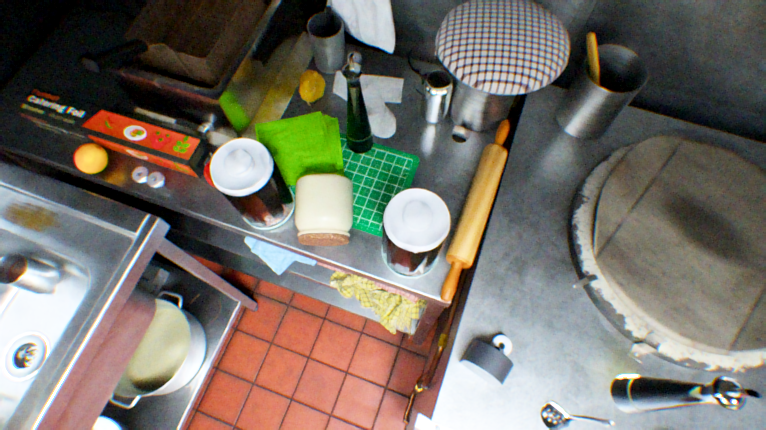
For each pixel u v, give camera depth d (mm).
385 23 964
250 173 760
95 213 905
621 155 883
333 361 1624
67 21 1172
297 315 1693
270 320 1688
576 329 785
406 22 1074
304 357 1632
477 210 869
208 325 1486
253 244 1195
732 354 726
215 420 1552
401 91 1048
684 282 782
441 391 749
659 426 720
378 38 995
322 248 902
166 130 938
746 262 796
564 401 738
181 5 1020
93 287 856
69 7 1206
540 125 957
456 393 747
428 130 1010
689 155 879
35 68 1109
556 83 1078
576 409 733
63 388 783
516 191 895
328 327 1673
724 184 854
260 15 993
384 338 1653
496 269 831
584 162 918
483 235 924
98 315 821
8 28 1073
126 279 857
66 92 1070
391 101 1040
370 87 1037
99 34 1143
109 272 866
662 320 752
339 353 1635
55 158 1001
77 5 1195
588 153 927
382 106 1022
